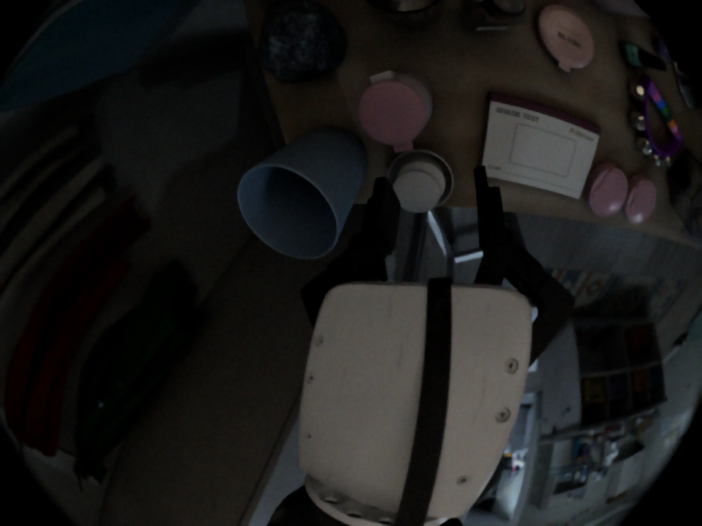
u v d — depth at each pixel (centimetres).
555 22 8.8
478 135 23.2
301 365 55.7
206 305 77.5
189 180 69.9
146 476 30.2
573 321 122.0
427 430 6.3
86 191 33.2
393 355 8.8
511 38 13.7
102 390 32.9
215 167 79.7
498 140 21.6
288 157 20.0
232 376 55.7
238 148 88.9
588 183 19.2
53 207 21.9
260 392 51.6
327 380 9.6
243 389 52.6
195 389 53.4
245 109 87.7
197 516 24.6
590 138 15.5
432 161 26.5
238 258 93.6
